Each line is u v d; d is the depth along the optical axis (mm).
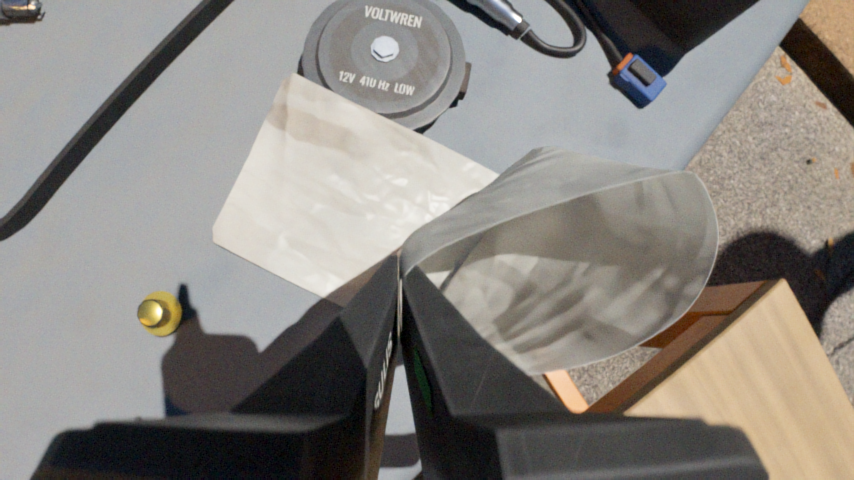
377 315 98
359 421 79
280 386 78
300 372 81
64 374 274
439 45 284
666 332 415
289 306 288
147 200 290
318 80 282
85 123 276
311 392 77
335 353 86
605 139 312
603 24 323
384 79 278
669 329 408
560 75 316
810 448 293
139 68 281
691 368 294
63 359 275
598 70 318
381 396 100
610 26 323
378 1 285
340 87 277
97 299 281
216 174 295
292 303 288
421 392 96
